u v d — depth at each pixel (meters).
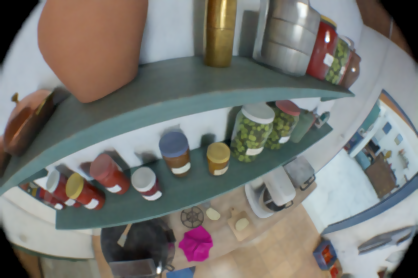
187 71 0.152
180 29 0.185
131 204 0.333
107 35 0.058
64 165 0.252
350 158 2.227
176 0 0.129
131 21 0.067
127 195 0.351
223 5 0.093
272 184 0.658
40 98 0.060
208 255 0.622
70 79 0.062
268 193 0.856
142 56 0.198
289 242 1.224
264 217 0.778
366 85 0.426
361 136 1.772
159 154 0.445
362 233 0.466
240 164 0.457
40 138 0.064
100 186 0.354
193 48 0.231
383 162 1.115
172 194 0.372
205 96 0.108
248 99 0.131
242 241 0.689
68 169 0.272
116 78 0.104
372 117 1.566
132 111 0.089
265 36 0.159
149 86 0.119
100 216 0.281
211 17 0.110
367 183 1.610
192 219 0.775
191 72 0.148
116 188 0.309
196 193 0.380
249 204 0.872
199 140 0.479
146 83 0.126
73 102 0.117
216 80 0.129
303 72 0.180
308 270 0.835
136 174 0.301
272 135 0.454
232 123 0.482
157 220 0.592
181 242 0.667
